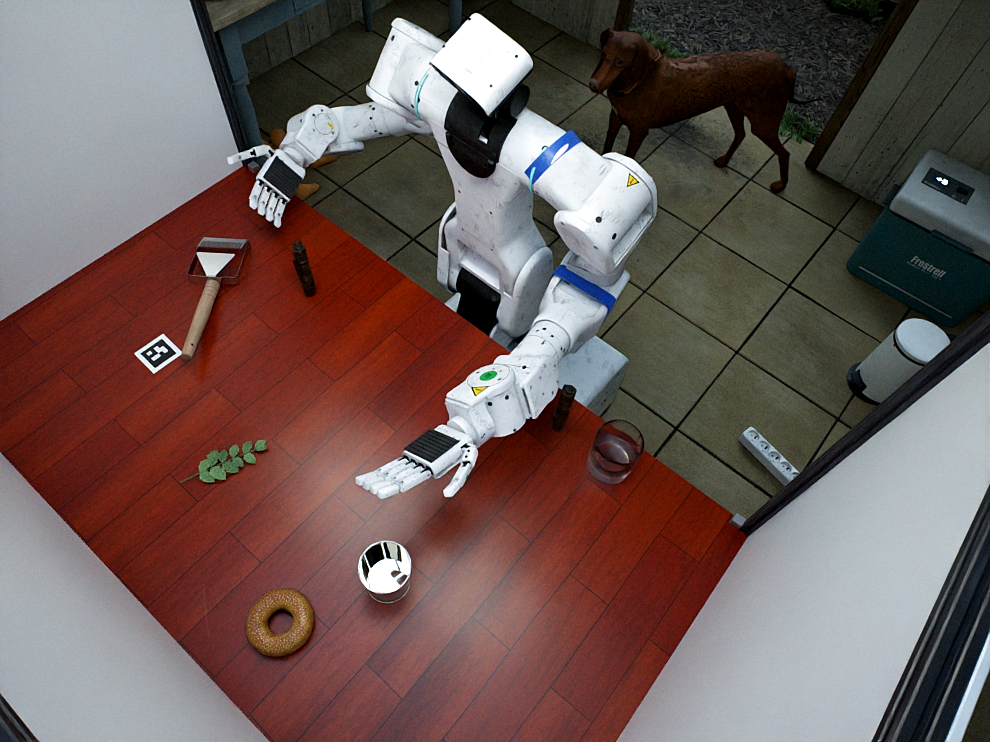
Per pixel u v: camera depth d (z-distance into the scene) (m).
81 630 0.642
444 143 1.136
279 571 1.143
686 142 2.983
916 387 0.783
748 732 0.558
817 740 0.436
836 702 0.448
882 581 0.517
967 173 2.394
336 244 1.510
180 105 1.386
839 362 2.433
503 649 1.103
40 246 1.326
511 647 1.106
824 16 3.553
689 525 1.232
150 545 1.150
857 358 2.447
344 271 1.473
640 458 1.293
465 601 1.138
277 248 1.493
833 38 3.456
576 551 1.194
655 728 0.867
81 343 1.340
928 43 2.360
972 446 0.537
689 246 2.669
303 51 3.123
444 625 1.116
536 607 1.140
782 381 2.378
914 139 2.617
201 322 1.335
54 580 0.723
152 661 0.794
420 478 1.000
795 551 0.830
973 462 0.513
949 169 2.399
